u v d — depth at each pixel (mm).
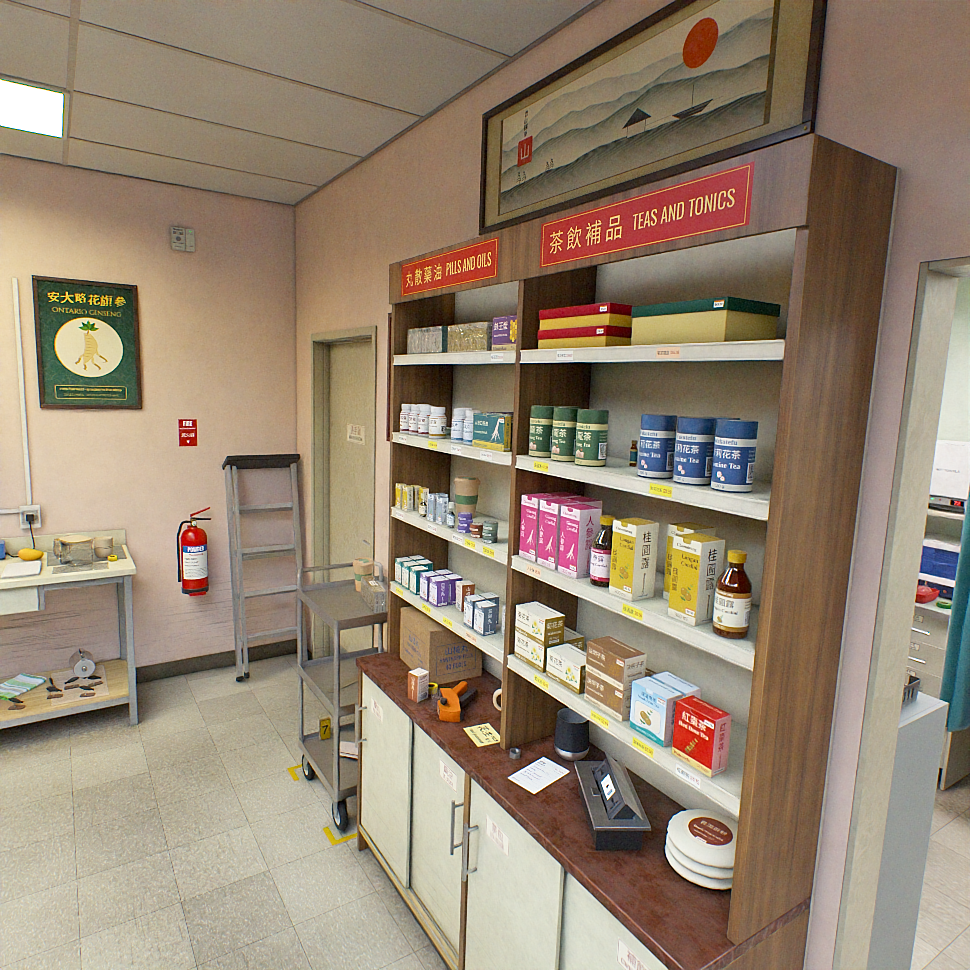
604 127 1817
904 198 1200
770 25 1394
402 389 2442
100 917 2260
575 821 1614
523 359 1747
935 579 3360
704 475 1328
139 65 2285
